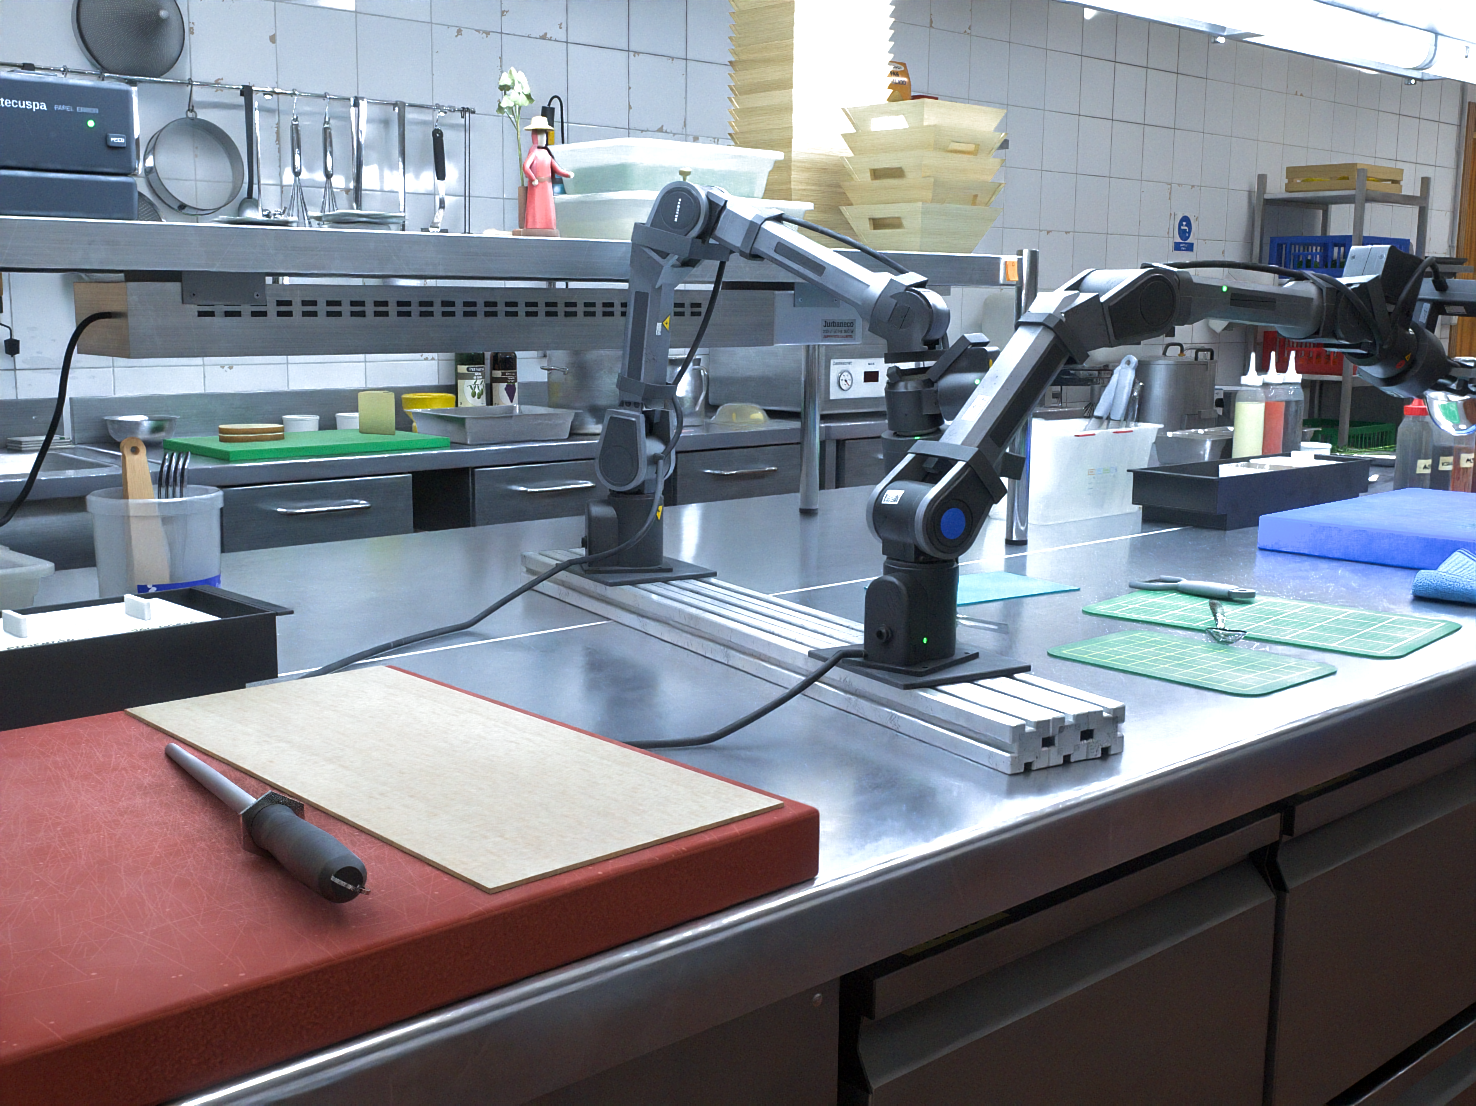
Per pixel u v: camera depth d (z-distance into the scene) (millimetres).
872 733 1292
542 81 4053
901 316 1590
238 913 789
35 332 3291
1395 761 1512
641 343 1732
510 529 2398
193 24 3432
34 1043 651
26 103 1381
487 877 833
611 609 1730
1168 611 1801
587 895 841
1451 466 2877
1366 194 6067
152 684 1264
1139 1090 1256
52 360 3321
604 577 1734
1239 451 3284
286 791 979
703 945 891
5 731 1110
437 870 851
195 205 3485
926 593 1320
